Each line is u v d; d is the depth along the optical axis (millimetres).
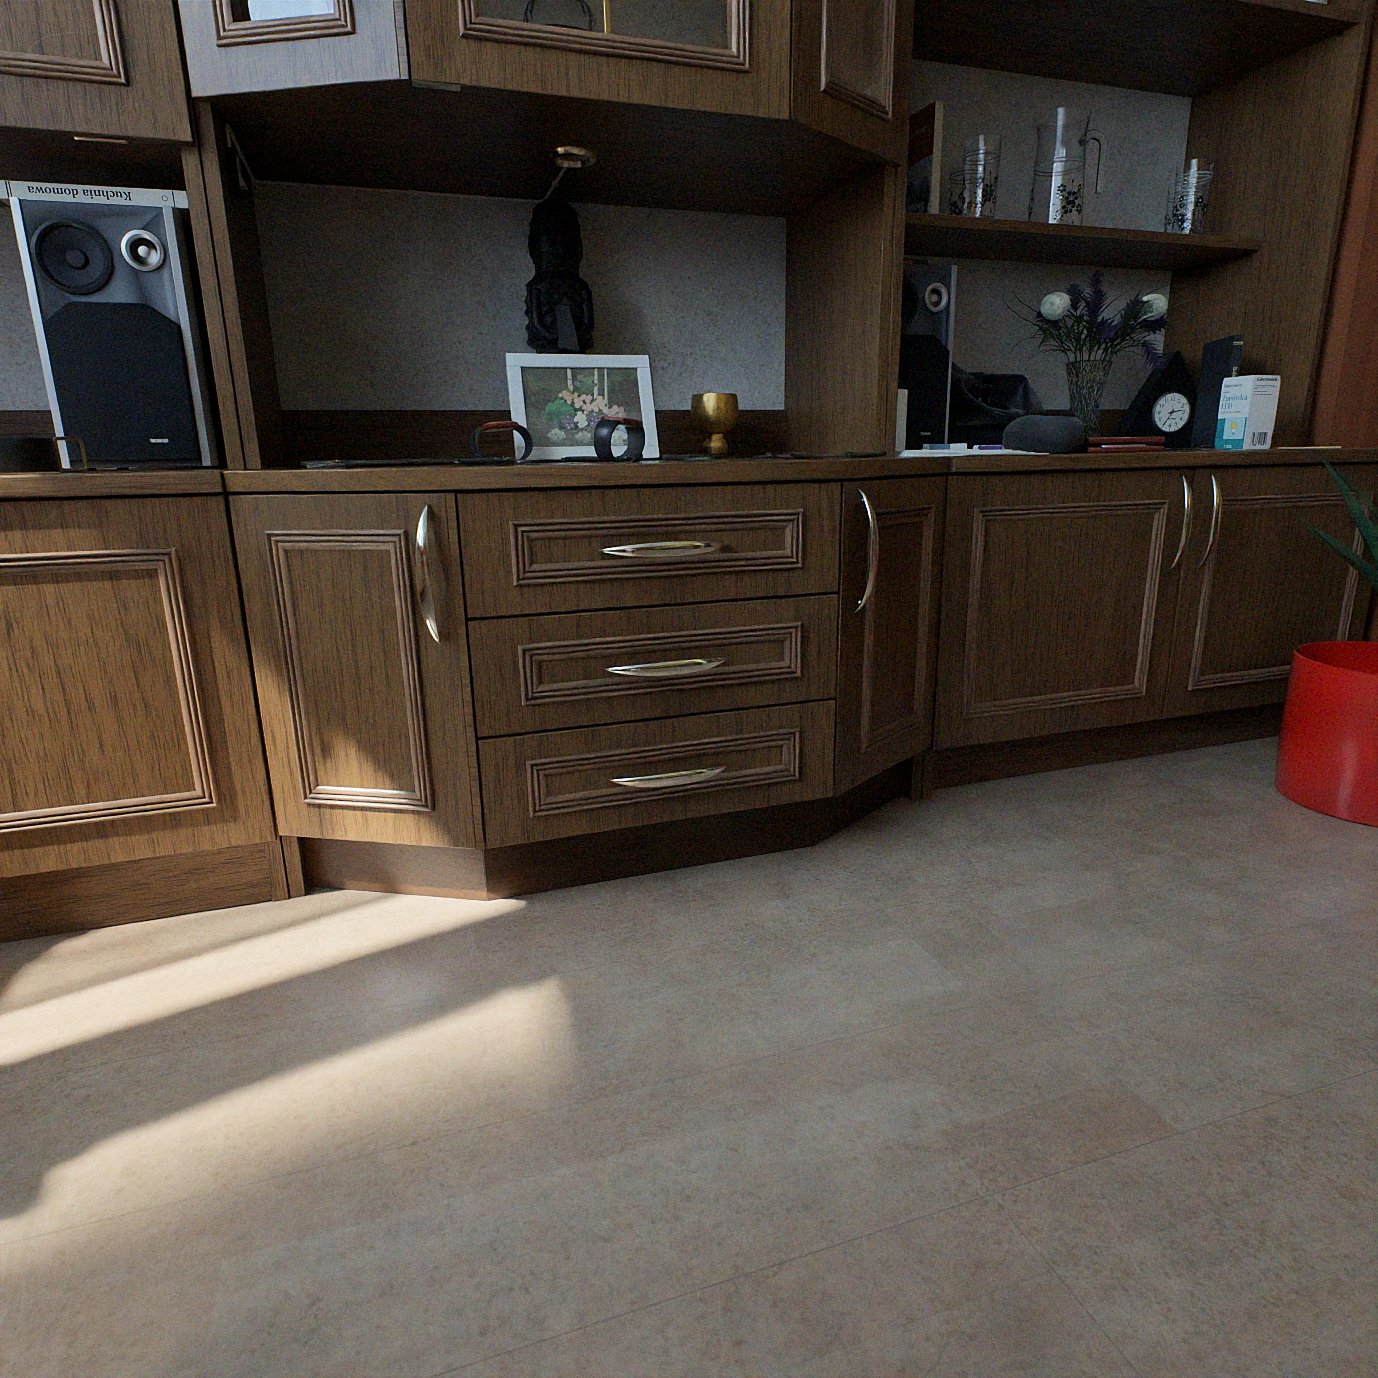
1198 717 1531
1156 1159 660
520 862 1059
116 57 924
